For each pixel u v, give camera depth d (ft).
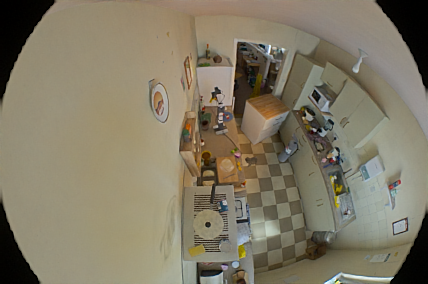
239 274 2.854
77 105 0.405
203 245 2.144
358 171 3.597
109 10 0.303
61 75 0.229
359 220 2.916
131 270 0.613
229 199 2.697
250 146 9.355
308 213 5.750
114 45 0.565
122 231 0.715
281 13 1.406
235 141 5.953
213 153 5.612
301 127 6.600
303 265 3.986
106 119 0.686
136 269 0.680
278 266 4.732
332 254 3.528
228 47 5.898
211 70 5.458
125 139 0.937
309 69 4.878
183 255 2.009
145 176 1.261
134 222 0.912
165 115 1.804
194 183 4.035
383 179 1.985
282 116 7.634
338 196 3.908
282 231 5.954
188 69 3.638
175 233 1.935
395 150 1.380
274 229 6.086
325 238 4.188
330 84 4.344
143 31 0.882
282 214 6.542
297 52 5.574
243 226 3.590
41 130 0.181
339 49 3.193
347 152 4.479
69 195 0.338
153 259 1.021
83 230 0.361
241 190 4.674
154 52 1.283
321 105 5.213
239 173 5.066
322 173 4.879
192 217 2.483
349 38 0.714
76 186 0.402
